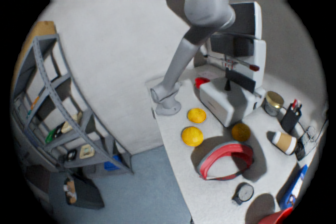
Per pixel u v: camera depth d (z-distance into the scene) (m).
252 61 0.245
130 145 1.232
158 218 0.622
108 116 0.907
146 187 0.946
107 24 0.463
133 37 0.598
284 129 0.212
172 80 0.315
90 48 0.520
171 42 0.701
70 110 0.710
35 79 0.313
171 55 0.767
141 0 0.420
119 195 0.864
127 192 0.901
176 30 0.647
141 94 0.892
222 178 0.207
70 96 0.645
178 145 0.334
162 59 0.768
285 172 0.112
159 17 0.551
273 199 0.078
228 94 0.328
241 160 0.229
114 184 0.990
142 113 1.010
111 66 0.671
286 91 0.249
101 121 0.910
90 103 0.767
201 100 0.453
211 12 0.083
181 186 0.226
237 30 0.201
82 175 1.016
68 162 0.757
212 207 0.155
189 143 0.307
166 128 0.405
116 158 1.165
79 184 0.617
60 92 0.572
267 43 0.253
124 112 0.941
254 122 0.308
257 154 0.218
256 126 0.292
